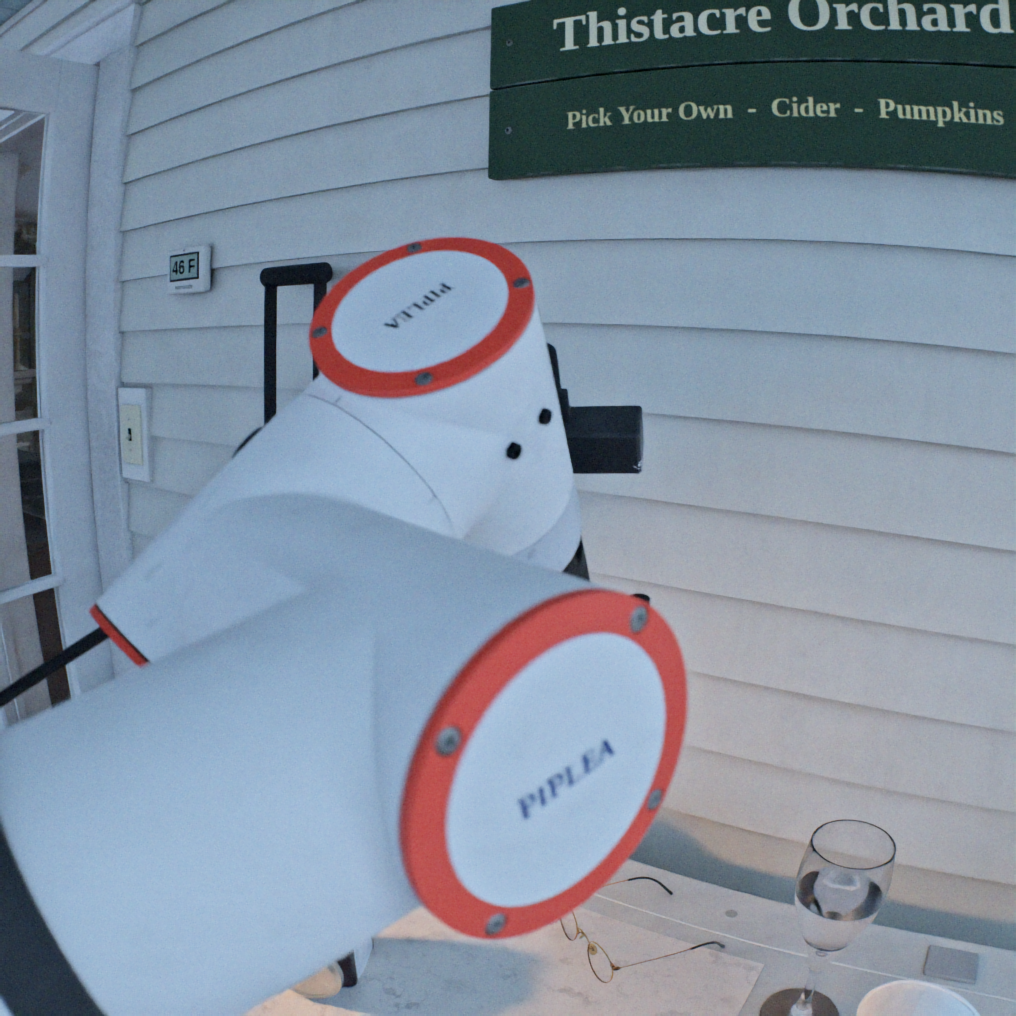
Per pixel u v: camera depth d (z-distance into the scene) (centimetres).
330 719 14.5
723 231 83.8
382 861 14.3
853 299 78.0
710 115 79.8
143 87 135.2
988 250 68.7
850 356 79.8
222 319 129.2
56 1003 10.1
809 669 87.4
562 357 97.9
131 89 135.9
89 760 12.7
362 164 108.6
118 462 151.7
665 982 65.0
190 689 14.4
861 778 85.3
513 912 16.0
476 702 14.1
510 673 14.6
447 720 13.8
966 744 78.5
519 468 29.5
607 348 94.7
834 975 63.4
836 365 80.7
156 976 11.4
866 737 85.0
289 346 122.4
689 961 67.6
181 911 11.9
